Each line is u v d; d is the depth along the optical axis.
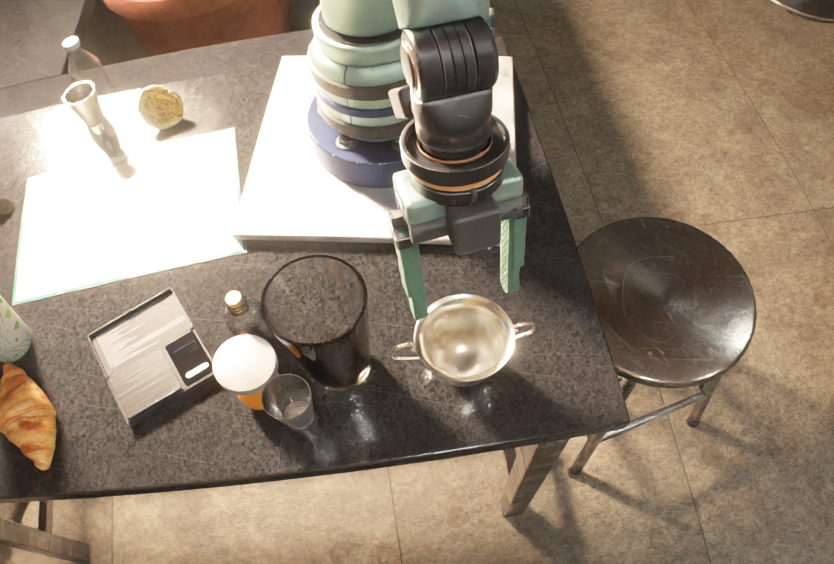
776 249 1.584
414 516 1.283
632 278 1.031
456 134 0.390
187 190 0.792
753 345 1.449
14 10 1.527
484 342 0.658
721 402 1.382
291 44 1.366
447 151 0.401
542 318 0.687
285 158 0.795
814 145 1.767
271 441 0.626
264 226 0.743
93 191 0.799
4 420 0.603
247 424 0.636
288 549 1.252
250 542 1.259
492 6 2.111
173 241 0.753
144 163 0.819
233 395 0.652
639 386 1.411
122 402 0.636
